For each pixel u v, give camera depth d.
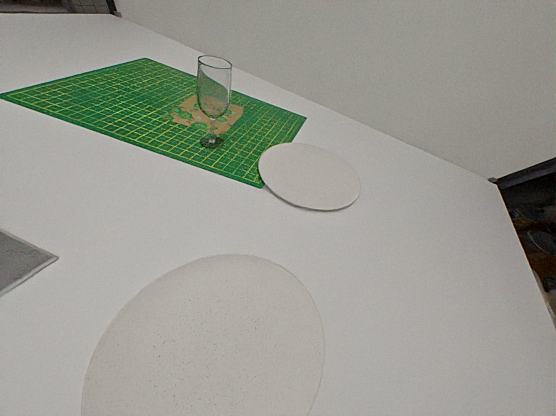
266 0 0.599
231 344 0.254
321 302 0.324
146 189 0.367
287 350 0.265
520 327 0.393
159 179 0.388
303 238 0.390
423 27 0.519
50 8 1.066
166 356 0.232
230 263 0.309
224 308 0.276
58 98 0.447
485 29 0.482
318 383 0.241
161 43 0.768
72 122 0.416
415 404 0.272
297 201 0.423
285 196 0.420
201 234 0.342
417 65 0.584
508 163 0.702
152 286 0.260
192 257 0.315
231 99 0.640
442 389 0.292
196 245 0.328
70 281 0.258
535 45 0.472
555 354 0.376
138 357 0.225
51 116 0.413
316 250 0.381
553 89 0.518
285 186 0.452
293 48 0.673
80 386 0.208
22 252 0.253
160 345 0.236
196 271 0.291
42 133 0.384
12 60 0.489
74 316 0.239
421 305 0.367
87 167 0.364
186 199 0.376
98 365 0.206
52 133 0.389
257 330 0.270
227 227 0.363
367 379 0.276
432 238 0.486
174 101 0.554
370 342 0.306
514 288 0.454
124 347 0.224
